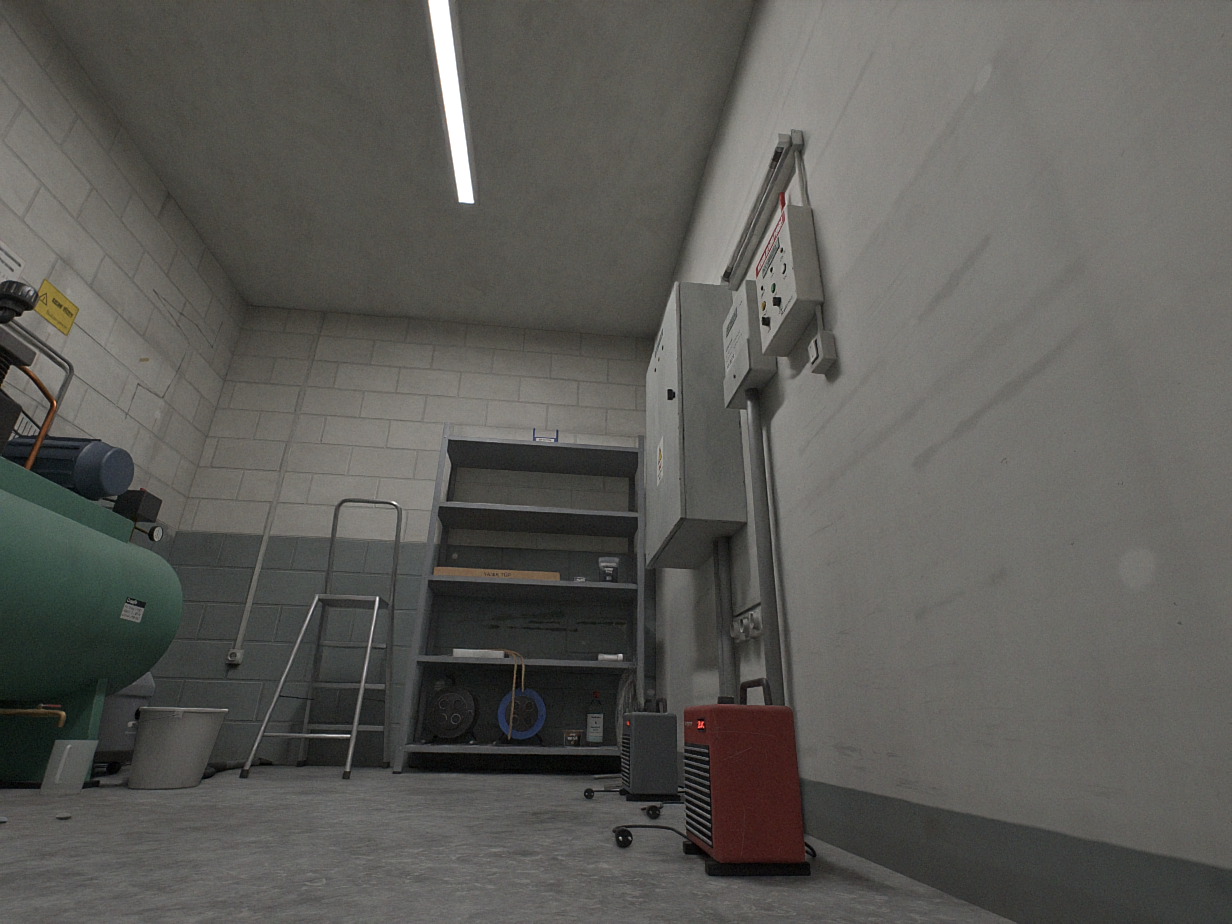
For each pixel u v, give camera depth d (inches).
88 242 107.66
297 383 155.78
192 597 133.09
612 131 113.08
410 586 139.14
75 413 107.32
